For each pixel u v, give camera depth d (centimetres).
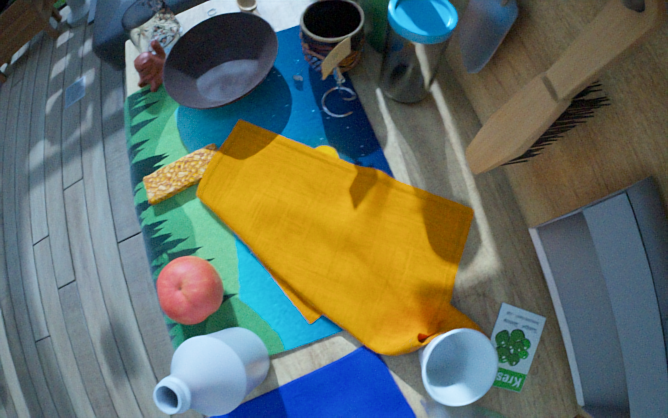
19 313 130.2
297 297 46.5
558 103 21.6
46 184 138.8
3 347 127.2
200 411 32.2
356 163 48.9
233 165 48.2
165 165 49.0
